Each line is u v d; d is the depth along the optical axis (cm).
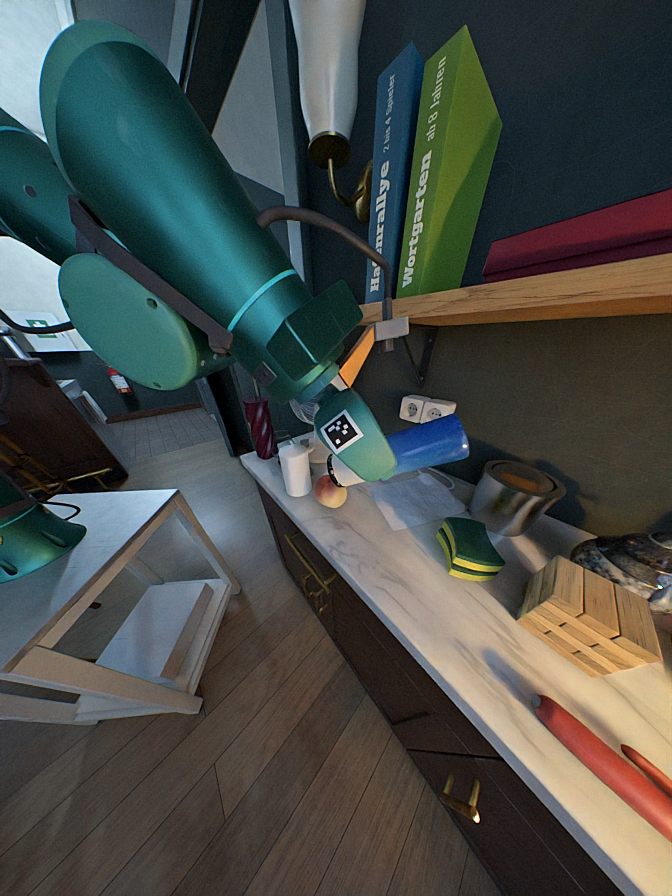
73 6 124.6
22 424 145.3
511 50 27.1
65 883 49.1
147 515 55.4
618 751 18.7
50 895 48.1
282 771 61.8
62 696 75.2
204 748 65.4
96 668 41.1
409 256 29.9
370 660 52.8
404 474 57.7
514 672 23.1
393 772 61.6
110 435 206.7
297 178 51.6
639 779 16.3
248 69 105.1
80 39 8.7
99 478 184.2
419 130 24.2
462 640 25.6
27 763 63.2
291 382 17.4
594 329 30.6
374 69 37.5
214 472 204.3
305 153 53.2
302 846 52.6
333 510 45.5
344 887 48.6
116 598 104.0
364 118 41.3
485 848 42.2
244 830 54.4
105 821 55.5
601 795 16.9
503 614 28.1
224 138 108.9
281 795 58.5
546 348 34.9
